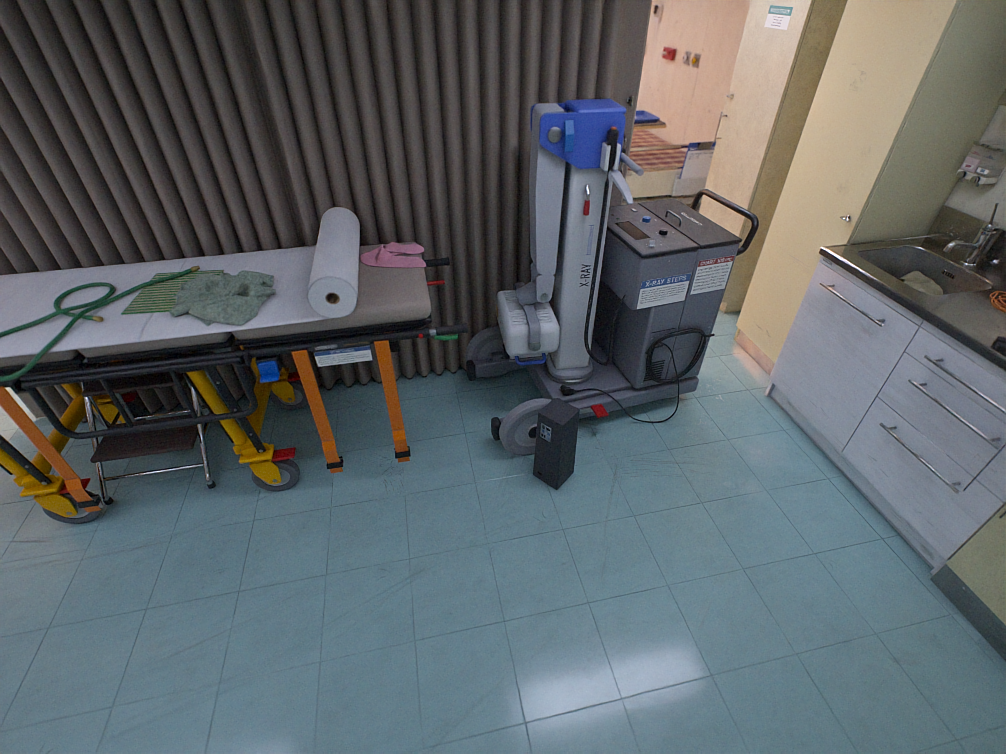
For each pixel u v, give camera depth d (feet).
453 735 4.657
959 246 6.097
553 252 6.390
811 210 7.303
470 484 6.922
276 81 5.695
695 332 7.015
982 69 5.651
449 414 8.011
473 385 8.569
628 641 5.306
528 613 5.539
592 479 6.990
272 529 6.368
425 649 5.244
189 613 5.539
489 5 5.645
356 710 4.814
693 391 8.003
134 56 5.275
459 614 5.529
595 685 4.981
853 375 6.523
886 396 6.096
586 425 7.816
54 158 5.676
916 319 5.605
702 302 6.870
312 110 6.023
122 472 7.090
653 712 4.800
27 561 6.026
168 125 5.763
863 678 5.029
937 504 5.648
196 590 5.743
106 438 6.641
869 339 6.222
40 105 5.459
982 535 5.182
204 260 6.323
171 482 6.953
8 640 5.318
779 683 4.994
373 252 6.447
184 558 6.056
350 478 7.005
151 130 5.806
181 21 5.243
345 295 5.158
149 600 5.658
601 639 5.322
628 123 7.015
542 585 5.789
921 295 5.710
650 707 4.833
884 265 6.855
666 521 6.459
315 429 7.752
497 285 7.891
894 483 6.145
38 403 5.116
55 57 5.152
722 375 8.775
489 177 6.858
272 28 5.473
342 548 6.159
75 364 5.198
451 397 8.328
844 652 5.220
